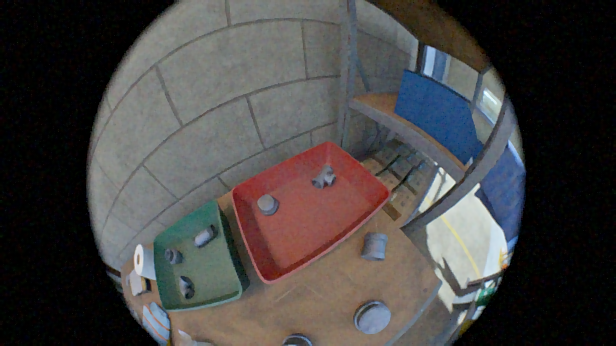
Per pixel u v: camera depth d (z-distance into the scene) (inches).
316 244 10.50
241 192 12.18
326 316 6.57
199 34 3.86
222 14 3.37
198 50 5.15
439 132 7.31
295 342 4.23
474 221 28.01
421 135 8.47
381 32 10.76
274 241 10.87
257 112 13.72
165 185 10.99
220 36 5.36
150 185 9.15
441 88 5.00
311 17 7.27
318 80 14.61
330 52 12.02
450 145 6.70
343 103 14.21
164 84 5.02
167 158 9.67
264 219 12.29
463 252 22.70
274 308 7.16
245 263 9.69
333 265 9.35
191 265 8.75
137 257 4.24
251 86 11.16
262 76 10.97
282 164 13.15
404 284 7.00
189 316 4.67
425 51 11.76
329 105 18.62
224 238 8.44
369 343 3.98
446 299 14.07
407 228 13.37
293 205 13.08
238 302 7.23
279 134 17.65
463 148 5.45
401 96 9.09
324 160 16.07
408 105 8.97
